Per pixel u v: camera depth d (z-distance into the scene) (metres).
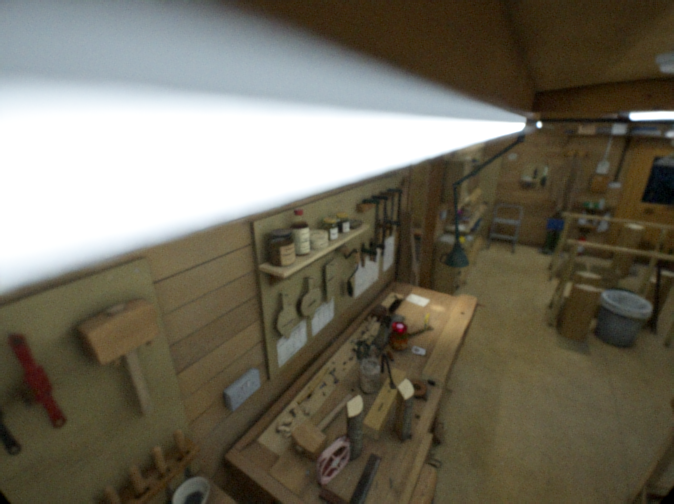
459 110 0.308
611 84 1.303
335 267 1.651
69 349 0.724
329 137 0.134
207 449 1.186
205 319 1.060
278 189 1.240
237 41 0.085
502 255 5.273
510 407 2.451
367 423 1.303
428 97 0.224
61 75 0.056
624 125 4.274
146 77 0.068
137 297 0.834
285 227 1.290
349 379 1.601
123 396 0.853
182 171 0.084
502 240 5.875
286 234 1.146
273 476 1.168
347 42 0.122
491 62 0.384
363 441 1.292
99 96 0.061
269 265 1.203
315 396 1.550
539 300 3.928
